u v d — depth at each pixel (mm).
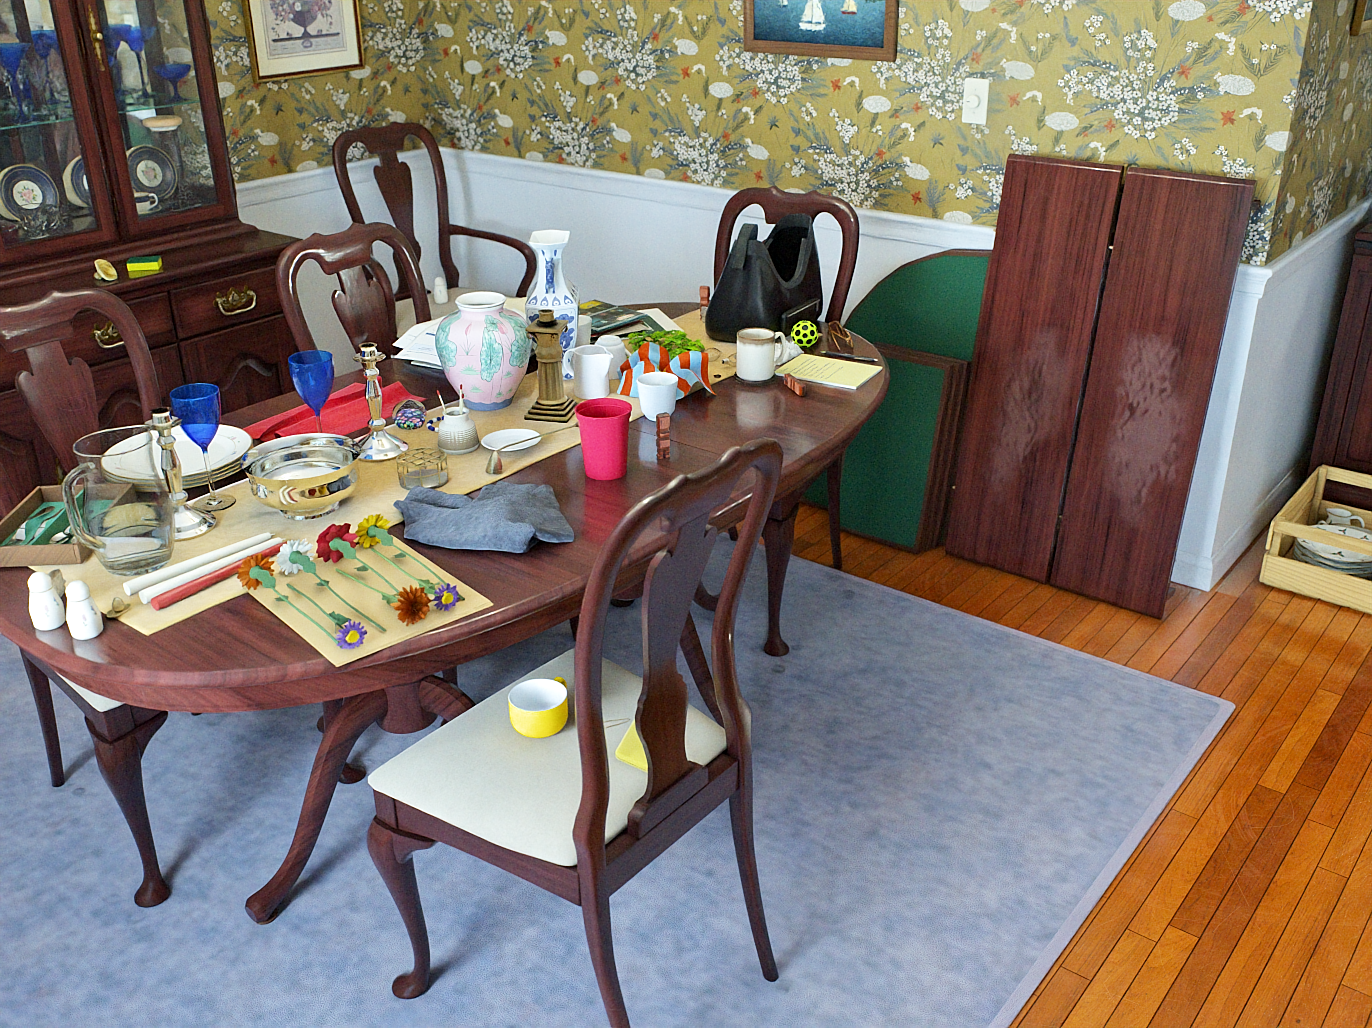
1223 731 2922
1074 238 3297
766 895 2451
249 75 4173
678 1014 2193
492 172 4678
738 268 3000
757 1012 2195
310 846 2438
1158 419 3255
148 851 2442
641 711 1891
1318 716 2969
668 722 1945
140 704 1876
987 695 3051
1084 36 3216
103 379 3420
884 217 3715
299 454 2324
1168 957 2306
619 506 2264
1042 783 2748
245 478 2395
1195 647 3247
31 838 2631
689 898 2447
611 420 2305
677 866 2528
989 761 2820
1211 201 3076
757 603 3463
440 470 2390
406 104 4690
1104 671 3138
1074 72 3262
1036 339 3413
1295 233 3292
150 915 2425
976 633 3307
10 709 3054
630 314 3162
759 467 1821
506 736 2096
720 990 2240
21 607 1966
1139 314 3233
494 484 2355
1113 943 2338
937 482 3666
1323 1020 2174
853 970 2278
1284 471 3933
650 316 3250
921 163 3613
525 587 2001
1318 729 2924
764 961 2249
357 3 4386
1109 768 2791
